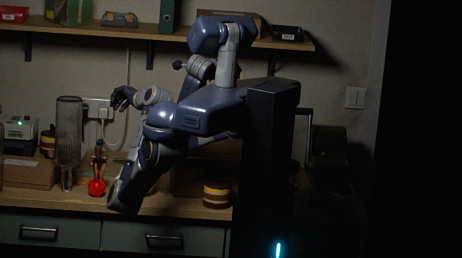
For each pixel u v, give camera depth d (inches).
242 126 123.80
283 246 118.05
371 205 208.48
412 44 202.24
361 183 159.17
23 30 141.99
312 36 154.13
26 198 131.86
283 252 118.36
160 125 109.14
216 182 134.57
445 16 237.00
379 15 153.28
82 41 152.79
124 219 134.25
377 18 153.37
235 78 115.96
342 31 154.15
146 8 152.09
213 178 137.35
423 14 242.74
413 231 237.37
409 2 241.94
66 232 134.32
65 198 133.15
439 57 237.68
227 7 152.58
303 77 155.50
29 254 160.07
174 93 155.21
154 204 133.83
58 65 153.46
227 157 136.70
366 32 154.34
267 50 154.32
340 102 156.64
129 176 116.30
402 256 221.20
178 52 153.81
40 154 151.10
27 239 134.32
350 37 154.41
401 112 203.85
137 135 121.09
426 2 242.11
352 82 156.01
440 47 237.57
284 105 113.12
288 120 114.68
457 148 241.46
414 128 249.05
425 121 248.77
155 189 139.84
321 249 136.39
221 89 115.32
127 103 131.01
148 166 112.16
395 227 239.11
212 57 154.20
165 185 141.89
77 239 134.61
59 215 133.75
